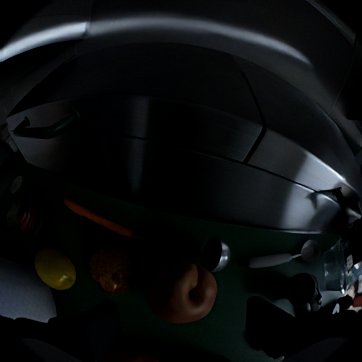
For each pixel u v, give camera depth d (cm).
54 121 10.6
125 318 10.0
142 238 16.5
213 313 12.3
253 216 21.1
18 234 10.1
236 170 13.5
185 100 9.0
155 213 21.0
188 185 17.0
